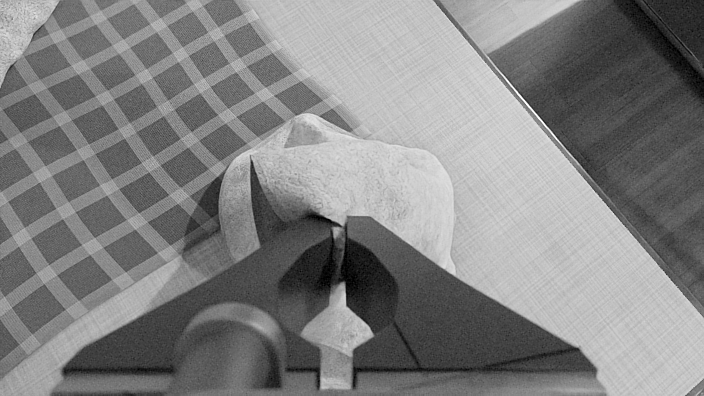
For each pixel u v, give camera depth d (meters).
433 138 0.281
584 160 1.082
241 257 0.239
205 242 0.258
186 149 0.271
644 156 1.092
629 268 0.266
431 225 0.185
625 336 0.255
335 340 0.225
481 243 0.265
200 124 0.275
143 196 0.262
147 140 0.271
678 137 1.109
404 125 0.282
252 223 0.234
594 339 0.254
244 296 0.082
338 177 0.139
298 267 0.103
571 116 1.110
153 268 0.252
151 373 0.061
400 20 0.302
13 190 0.260
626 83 1.142
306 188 0.132
